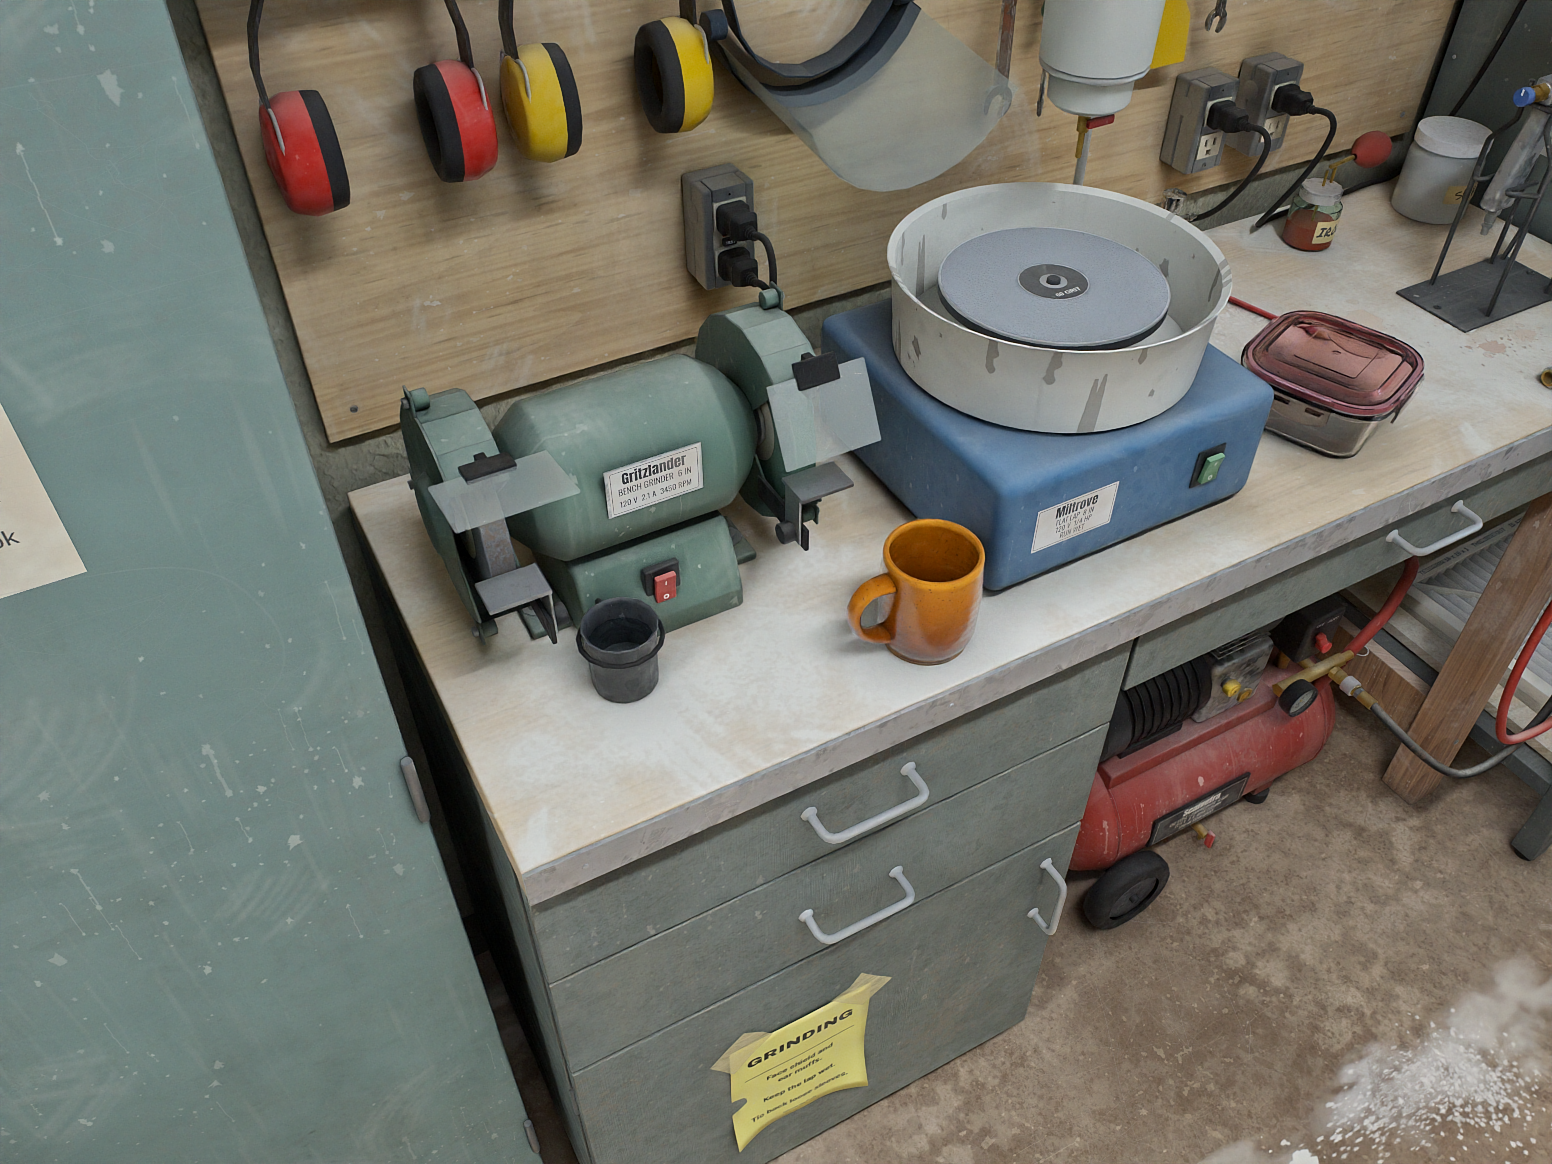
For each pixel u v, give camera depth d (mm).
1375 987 1754
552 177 1098
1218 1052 1686
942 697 994
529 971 1137
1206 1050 1688
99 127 558
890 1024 1427
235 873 892
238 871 892
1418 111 1661
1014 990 1557
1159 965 1782
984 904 1347
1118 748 1628
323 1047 1074
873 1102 1559
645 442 940
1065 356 963
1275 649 1852
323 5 922
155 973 915
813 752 953
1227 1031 1708
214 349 648
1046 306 1045
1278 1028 1710
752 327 976
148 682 755
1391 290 1448
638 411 944
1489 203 1330
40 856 796
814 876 1123
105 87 549
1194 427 1051
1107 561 1107
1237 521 1146
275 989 994
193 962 928
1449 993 1746
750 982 1191
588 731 966
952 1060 1680
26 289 585
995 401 1014
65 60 535
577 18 1021
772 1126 1445
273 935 953
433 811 1563
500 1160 1364
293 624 782
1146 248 1150
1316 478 1192
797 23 1121
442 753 1192
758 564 1105
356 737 868
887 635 1004
